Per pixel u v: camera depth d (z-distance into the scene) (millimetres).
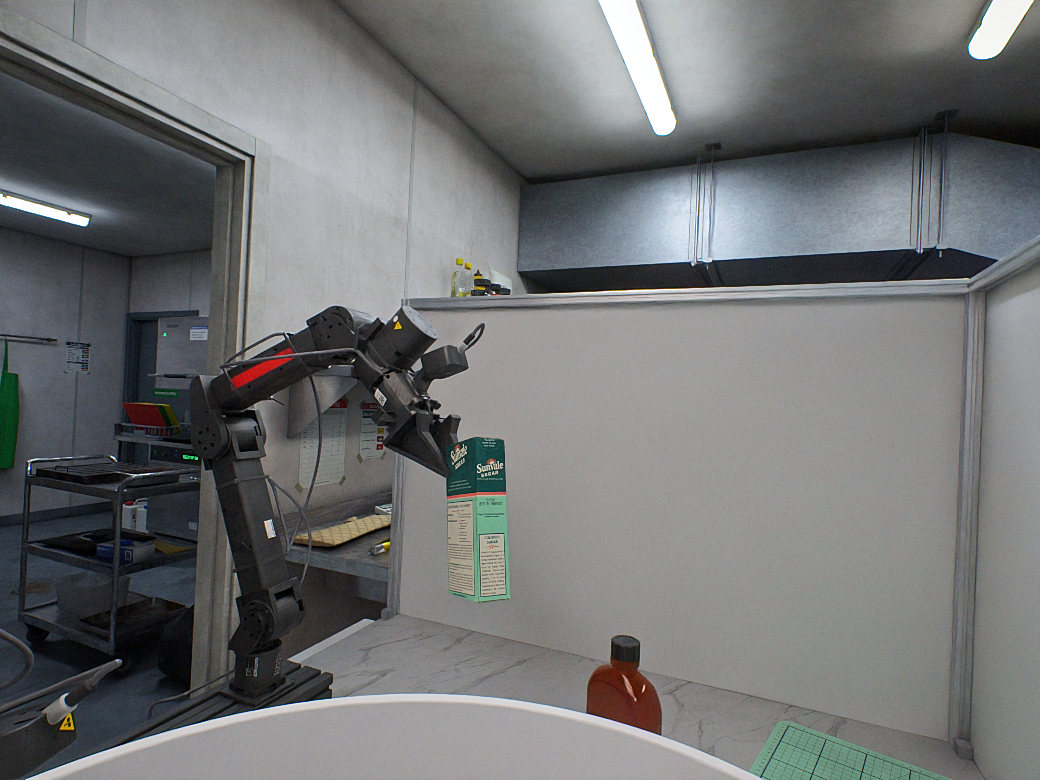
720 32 1962
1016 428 693
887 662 858
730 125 2605
